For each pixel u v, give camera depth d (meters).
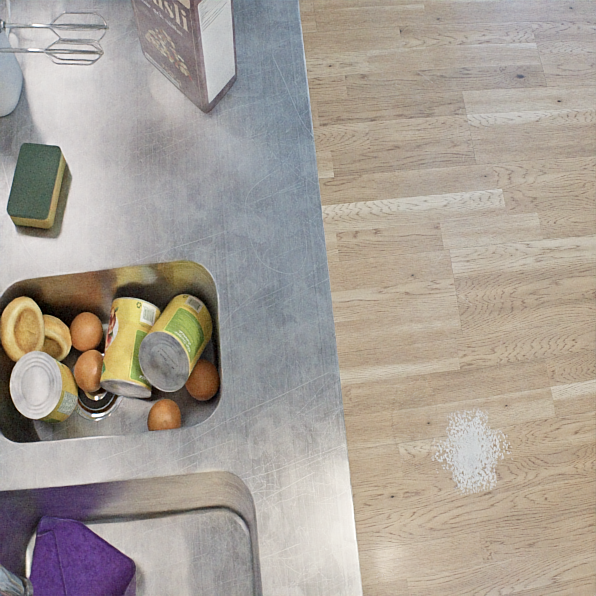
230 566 1.060
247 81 1.085
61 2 1.123
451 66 2.191
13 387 0.958
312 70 2.165
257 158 1.047
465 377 1.900
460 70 2.188
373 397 1.876
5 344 0.966
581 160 2.112
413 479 1.816
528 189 2.074
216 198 1.026
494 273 1.991
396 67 2.180
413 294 1.964
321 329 0.974
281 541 0.890
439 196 2.055
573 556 1.766
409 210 2.038
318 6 2.239
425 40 2.216
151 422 1.015
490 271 1.992
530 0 2.288
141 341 1.023
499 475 1.825
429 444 1.844
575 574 1.753
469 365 1.910
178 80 1.053
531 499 1.808
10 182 1.023
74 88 1.074
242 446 0.924
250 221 1.017
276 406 0.941
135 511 1.052
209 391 1.037
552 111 2.160
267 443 0.926
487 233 2.026
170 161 1.041
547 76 2.198
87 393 1.065
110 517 1.068
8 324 0.964
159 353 0.985
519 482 1.821
